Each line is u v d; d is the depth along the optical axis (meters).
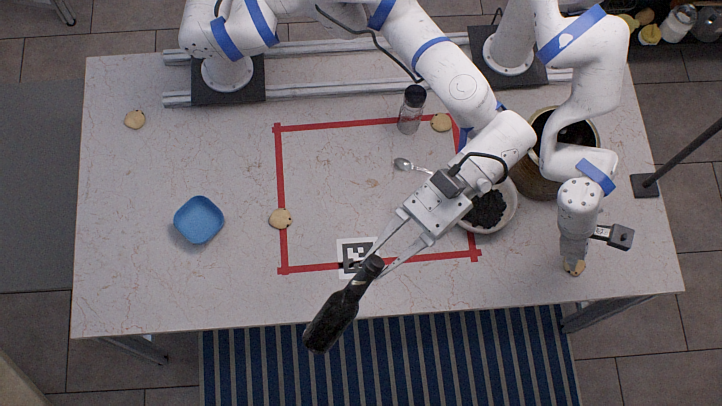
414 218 1.065
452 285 1.500
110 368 2.114
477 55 1.661
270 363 2.124
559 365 2.136
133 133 1.612
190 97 1.614
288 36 2.542
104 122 1.621
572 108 1.175
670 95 2.485
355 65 1.686
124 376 2.107
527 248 1.532
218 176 1.578
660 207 1.572
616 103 1.147
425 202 1.047
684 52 2.551
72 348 2.133
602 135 1.633
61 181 2.316
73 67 2.480
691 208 2.333
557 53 1.081
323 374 2.115
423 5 2.599
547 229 1.548
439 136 1.623
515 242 1.536
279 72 1.675
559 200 1.222
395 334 2.162
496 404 2.093
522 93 1.668
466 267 1.514
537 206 1.567
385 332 2.163
